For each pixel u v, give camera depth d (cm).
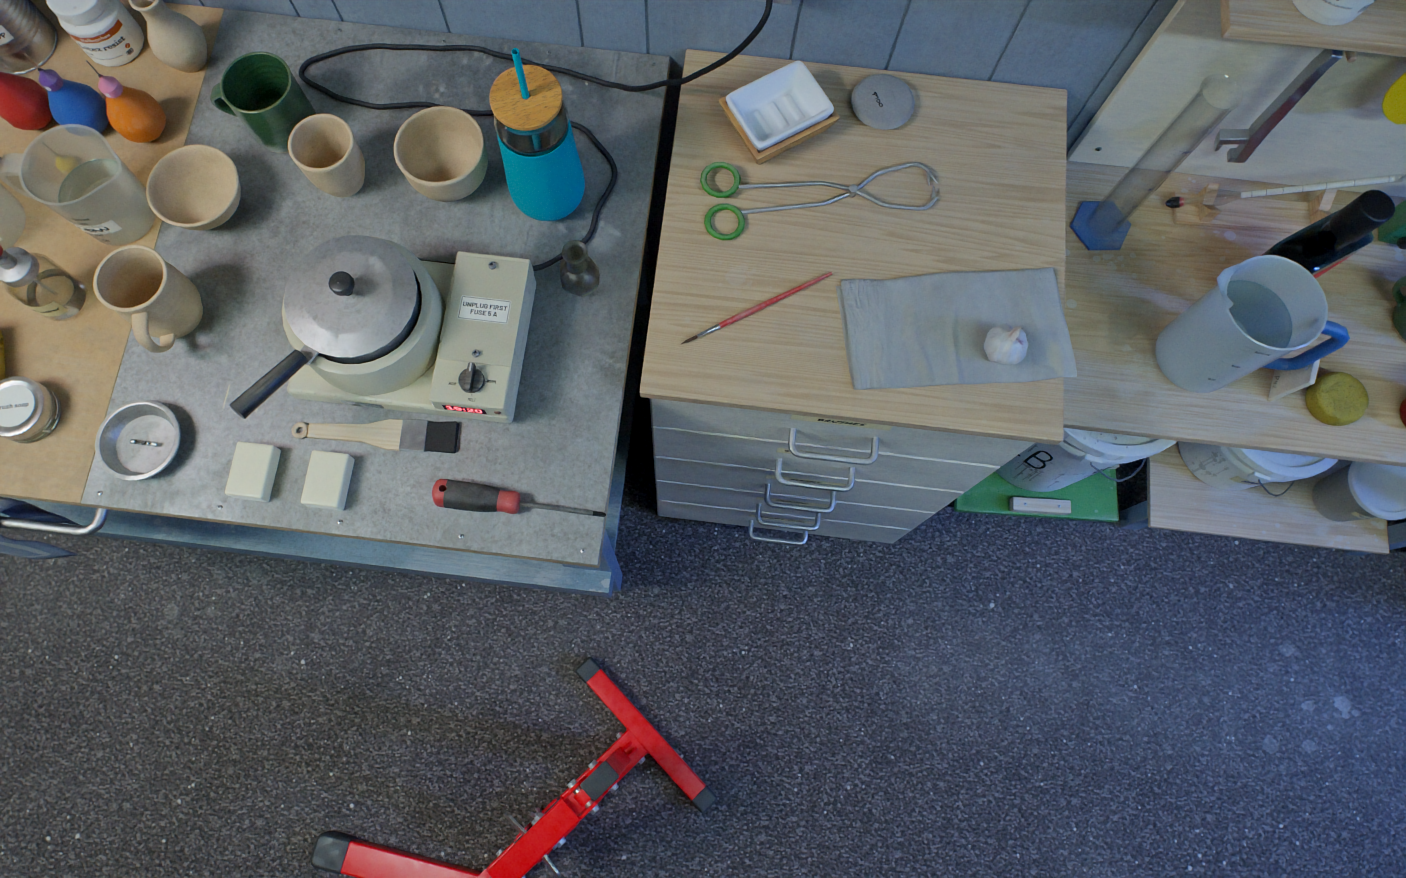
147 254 105.9
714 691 188.1
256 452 106.8
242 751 184.0
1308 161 127.5
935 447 121.6
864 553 195.8
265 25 124.6
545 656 189.5
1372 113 117.0
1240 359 112.7
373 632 190.3
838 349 111.3
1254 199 131.8
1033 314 111.9
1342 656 191.4
